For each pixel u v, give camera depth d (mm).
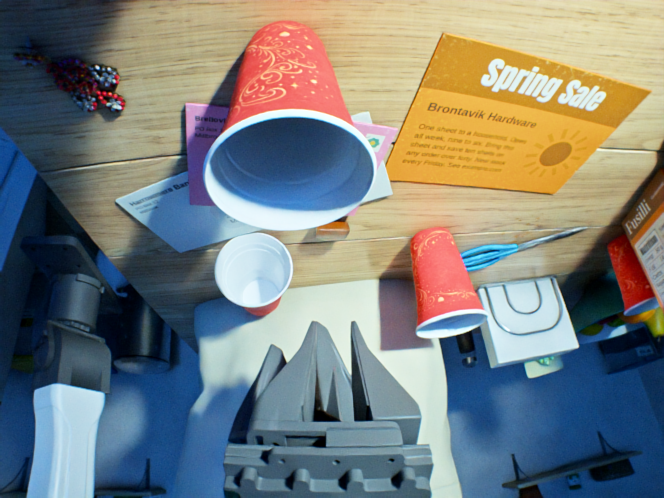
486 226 444
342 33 219
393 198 378
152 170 302
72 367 352
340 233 399
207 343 524
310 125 230
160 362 1745
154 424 1832
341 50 230
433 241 421
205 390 504
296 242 430
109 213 342
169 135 273
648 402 2009
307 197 211
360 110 277
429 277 403
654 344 1986
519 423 1942
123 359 1664
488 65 246
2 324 978
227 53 221
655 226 394
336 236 402
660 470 1814
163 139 275
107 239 379
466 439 1895
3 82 205
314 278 514
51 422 318
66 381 336
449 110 282
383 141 301
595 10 209
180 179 314
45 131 245
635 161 354
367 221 409
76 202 320
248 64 184
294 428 141
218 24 203
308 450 131
